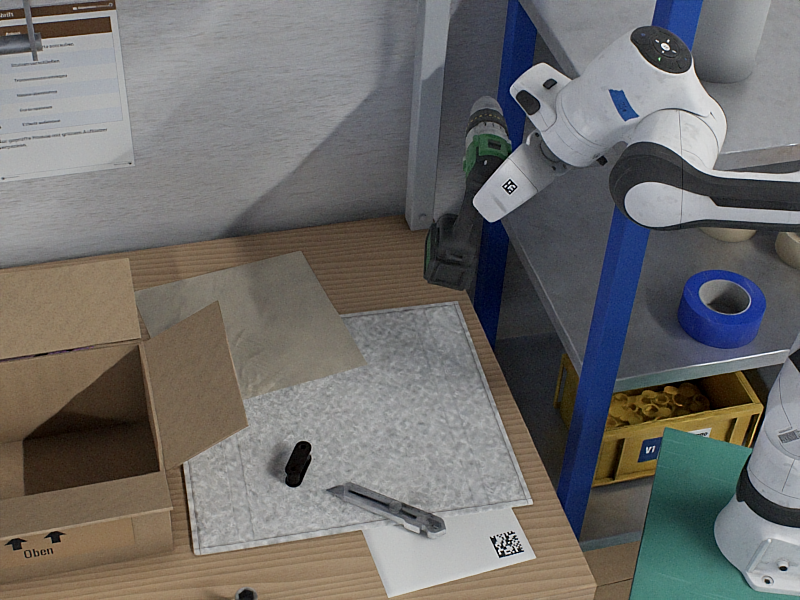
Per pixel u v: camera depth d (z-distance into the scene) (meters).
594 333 1.852
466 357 1.988
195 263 2.122
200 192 2.130
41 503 1.527
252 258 2.138
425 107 2.037
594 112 1.421
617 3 1.910
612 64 1.383
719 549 1.846
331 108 2.086
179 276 2.097
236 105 2.034
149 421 1.852
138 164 2.060
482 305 2.394
